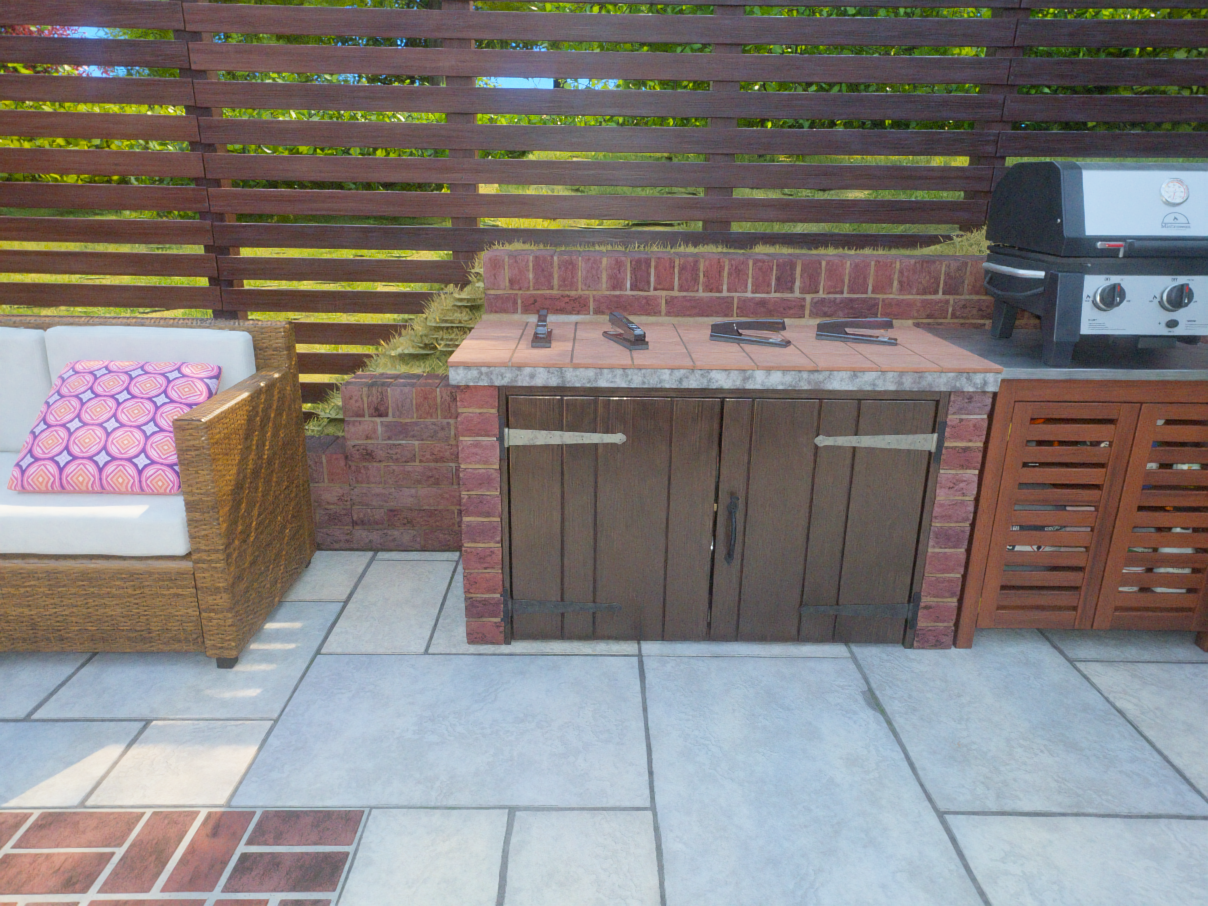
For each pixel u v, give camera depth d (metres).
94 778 1.744
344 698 2.013
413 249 3.263
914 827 1.643
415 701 2.004
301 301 3.322
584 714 1.965
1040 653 2.258
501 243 3.259
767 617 2.233
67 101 3.091
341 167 3.170
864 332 2.281
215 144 3.155
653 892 1.483
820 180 3.200
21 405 2.359
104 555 2.058
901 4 3.017
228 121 3.116
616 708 1.990
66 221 3.220
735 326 2.256
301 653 2.198
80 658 2.167
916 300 2.547
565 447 2.079
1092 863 1.570
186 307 3.327
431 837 1.597
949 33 3.048
